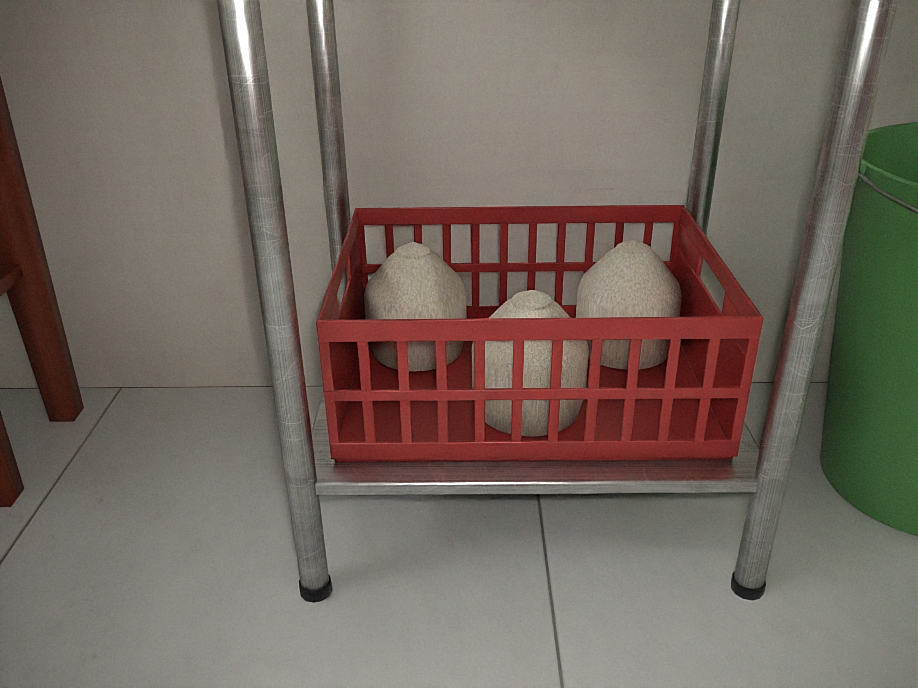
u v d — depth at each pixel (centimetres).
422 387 91.7
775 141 103.0
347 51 98.0
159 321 115.8
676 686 74.5
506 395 76.4
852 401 90.8
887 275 81.0
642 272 90.1
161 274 112.2
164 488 100.3
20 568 88.6
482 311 105.4
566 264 102.1
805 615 81.6
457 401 89.1
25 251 100.7
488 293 113.4
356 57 98.3
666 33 96.8
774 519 78.6
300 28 96.8
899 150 94.6
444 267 92.7
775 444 74.5
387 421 85.9
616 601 83.5
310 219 108.3
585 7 95.5
